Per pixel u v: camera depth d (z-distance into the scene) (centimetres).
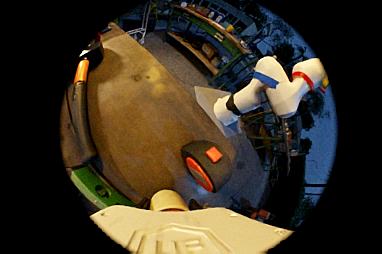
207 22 49.7
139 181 10.0
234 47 65.2
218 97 50.3
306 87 10.4
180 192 12.8
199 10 48.3
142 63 12.7
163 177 12.1
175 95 15.6
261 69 19.9
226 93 55.6
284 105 17.8
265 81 20.3
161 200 7.7
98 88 7.6
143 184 10.2
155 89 13.7
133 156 10.4
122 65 10.3
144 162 11.1
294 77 13.8
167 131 13.8
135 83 11.8
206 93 45.8
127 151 10.0
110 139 8.8
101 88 8.0
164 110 14.1
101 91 8.1
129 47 10.8
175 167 13.4
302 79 10.2
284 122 104.2
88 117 6.6
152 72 13.7
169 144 13.6
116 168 8.5
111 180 7.5
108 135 8.7
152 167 11.6
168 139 13.7
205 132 17.6
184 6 35.7
